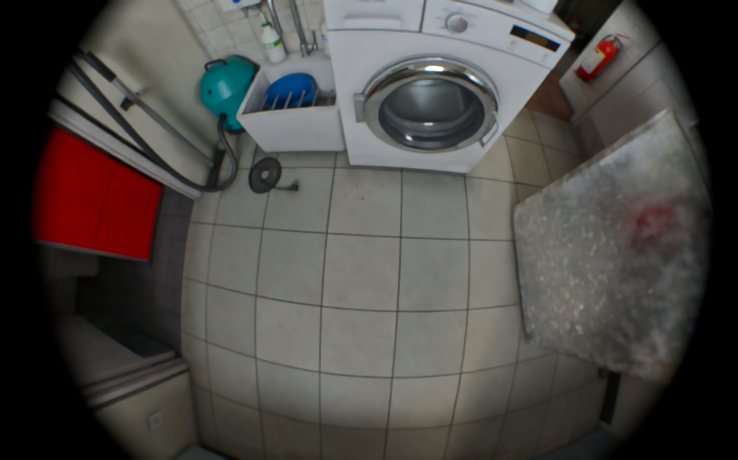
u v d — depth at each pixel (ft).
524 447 2.096
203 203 3.422
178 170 2.746
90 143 3.093
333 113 2.662
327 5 1.024
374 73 1.711
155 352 2.244
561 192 2.042
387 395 2.619
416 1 0.973
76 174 1.390
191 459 1.525
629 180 1.048
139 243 2.773
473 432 2.330
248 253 3.192
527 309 2.671
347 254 3.199
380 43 1.379
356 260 3.176
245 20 2.220
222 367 2.649
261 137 3.149
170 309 2.866
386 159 3.280
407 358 2.789
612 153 1.217
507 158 3.635
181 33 1.888
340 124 2.941
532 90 1.531
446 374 2.706
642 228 0.927
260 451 2.182
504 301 2.973
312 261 3.171
